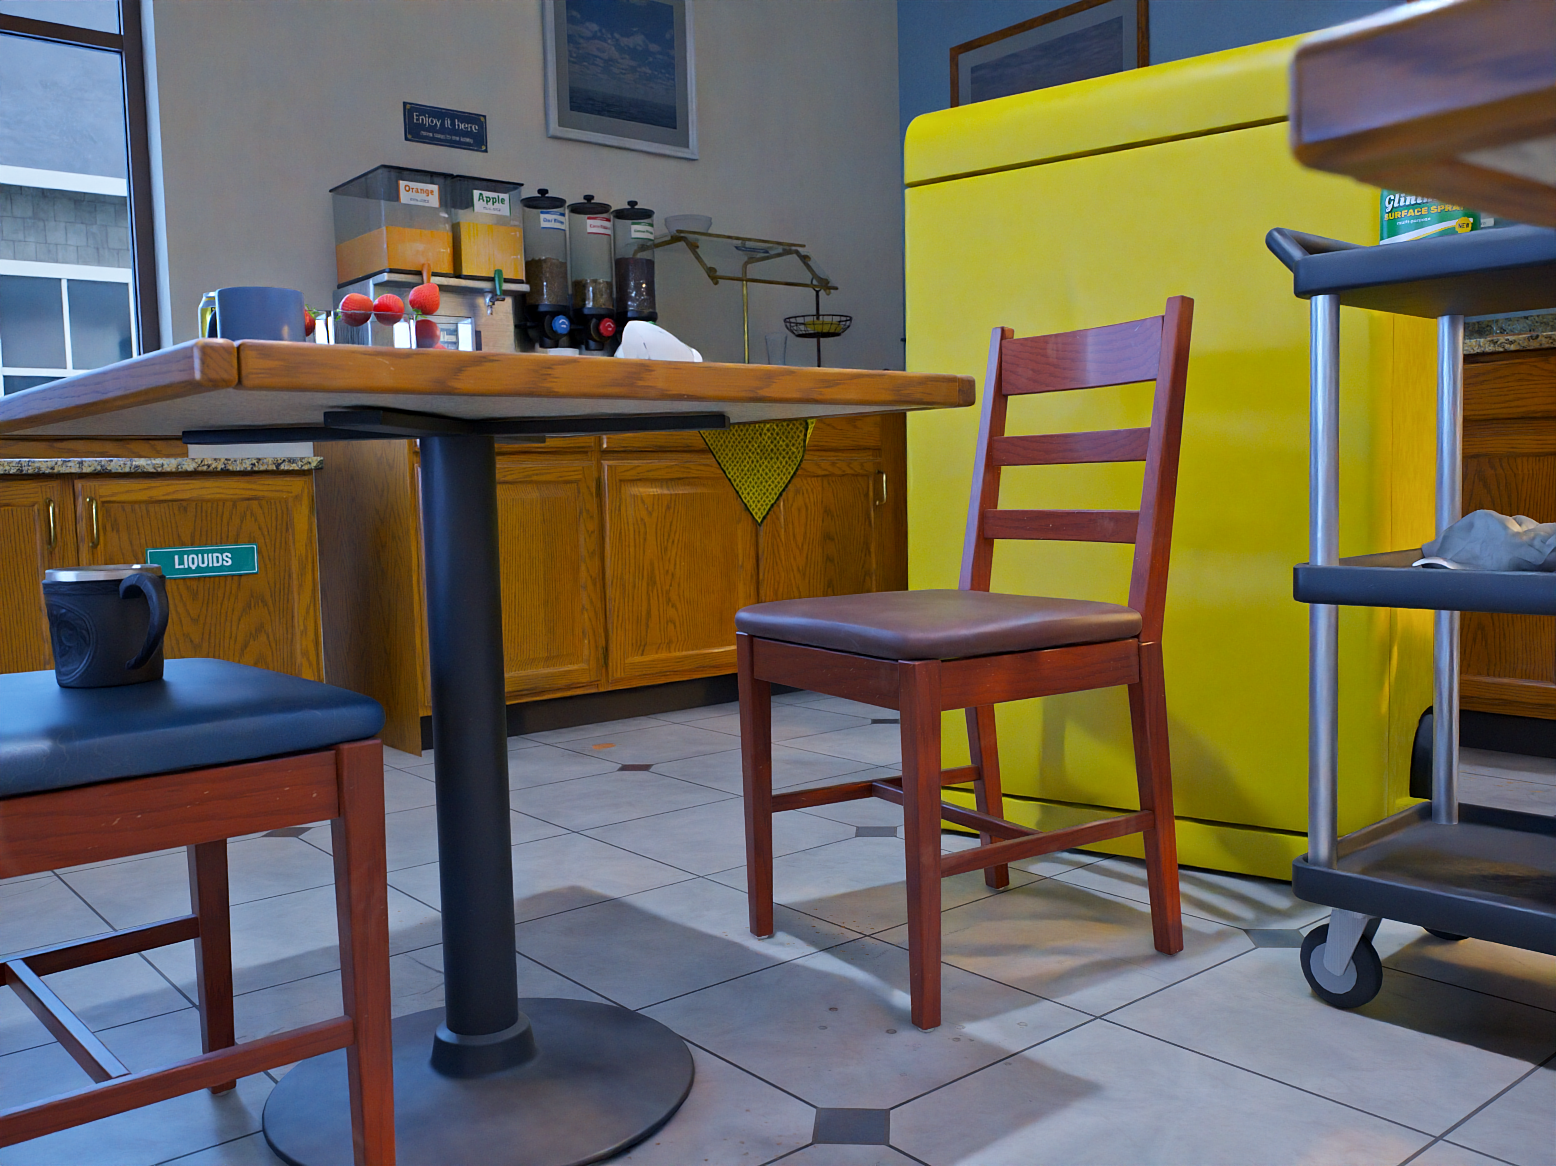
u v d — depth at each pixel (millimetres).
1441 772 1830
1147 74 2151
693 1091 1434
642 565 3642
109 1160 1318
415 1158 1260
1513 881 1575
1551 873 1601
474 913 1390
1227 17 3988
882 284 5031
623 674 3616
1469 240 1401
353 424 1110
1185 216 2114
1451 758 1824
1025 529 1984
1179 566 2151
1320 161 315
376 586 3415
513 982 1425
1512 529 1543
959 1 4785
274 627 3105
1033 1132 1325
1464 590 1429
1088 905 2017
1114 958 1794
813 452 4041
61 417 1137
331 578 3646
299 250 3644
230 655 3044
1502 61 279
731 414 1415
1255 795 2099
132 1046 1591
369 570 3443
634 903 2085
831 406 1313
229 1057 1076
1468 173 328
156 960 1885
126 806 1019
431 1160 1256
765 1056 1517
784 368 1180
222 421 1292
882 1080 1448
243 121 3537
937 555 2414
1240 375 2077
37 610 2792
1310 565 1556
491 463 1383
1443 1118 1331
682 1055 1480
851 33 4882
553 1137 1292
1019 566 2319
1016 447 2010
